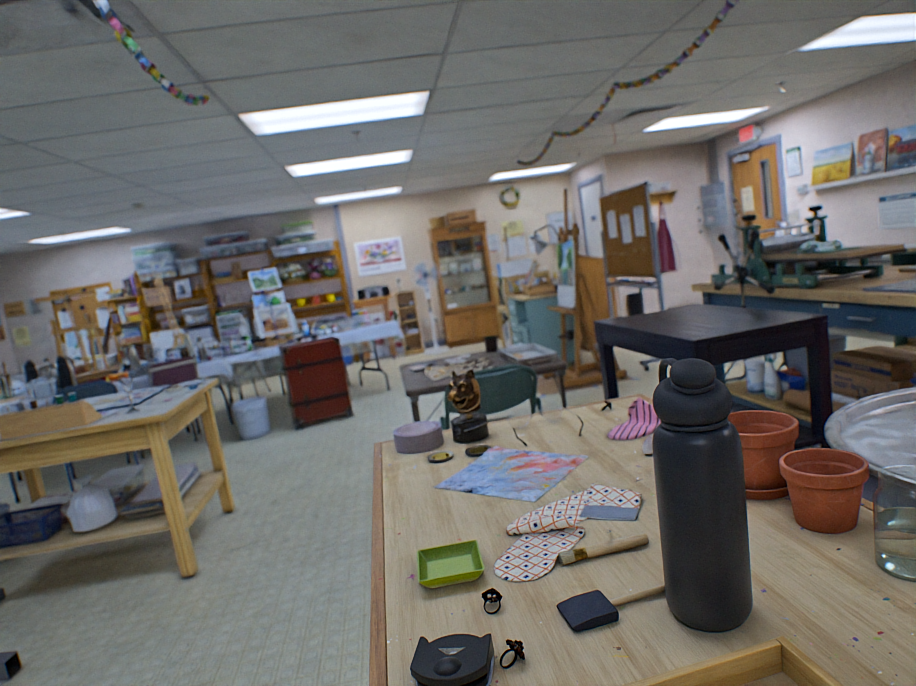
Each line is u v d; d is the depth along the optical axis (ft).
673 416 1.890
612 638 2.021
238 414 16.802
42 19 6.523
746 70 13.977
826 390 6.469
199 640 7.284
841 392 10.347
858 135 17.455
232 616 7.736
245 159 15.597
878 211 17.205
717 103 17.506
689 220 26.064
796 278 9.116
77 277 27.420
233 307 28.572
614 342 8.068
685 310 8.318
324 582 8.289
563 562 2.524
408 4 7.808
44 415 8.391
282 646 6.931
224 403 23.101
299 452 14.883
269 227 28.353
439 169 22.534
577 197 29.189
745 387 11.774
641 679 1.809
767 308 10.143
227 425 19.150
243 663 6.706
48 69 7.937
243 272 28.358
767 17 10.327
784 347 6.315
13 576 9.894
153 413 8.644
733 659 1.679
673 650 1.914
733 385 12.047
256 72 9.432
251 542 9.963
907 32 12.446
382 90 11.454
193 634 7.435
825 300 8.509
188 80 9.278
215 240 27.904
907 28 12.139
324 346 17.186
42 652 7.458
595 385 17.126
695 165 25.796
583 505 3.072
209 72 9.095
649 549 2.558
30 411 8.357
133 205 19.480
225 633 7.362
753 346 6.244
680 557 1.947
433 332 27.931
